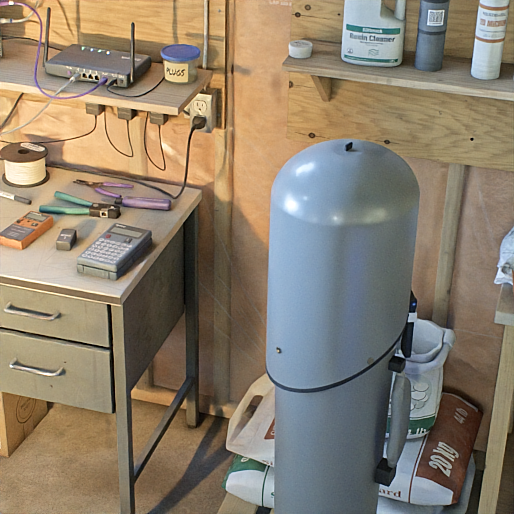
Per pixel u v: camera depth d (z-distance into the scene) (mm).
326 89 2911
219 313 3411
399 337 2421
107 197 3134
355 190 2216
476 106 2884
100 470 3370
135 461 3406
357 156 2270
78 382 2898
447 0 2681
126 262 2810
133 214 3059
